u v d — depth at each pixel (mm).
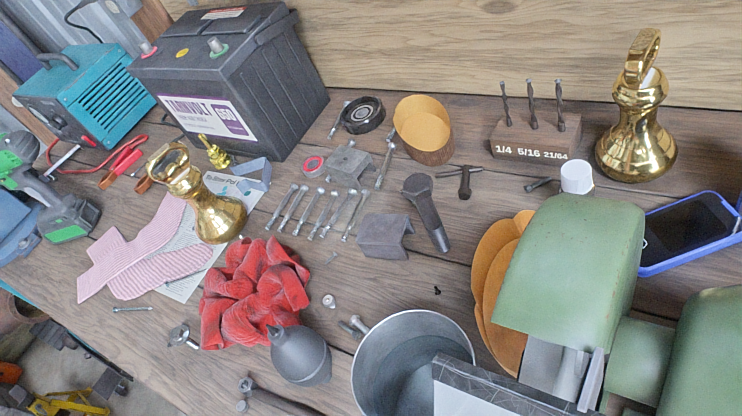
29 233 952
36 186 819
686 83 560
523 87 686
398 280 583
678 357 238
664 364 257
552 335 226
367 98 813
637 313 459
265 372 567
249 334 567
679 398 231
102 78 1022
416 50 729
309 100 837
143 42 791
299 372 465
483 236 529
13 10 1461
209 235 714
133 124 1099
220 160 853
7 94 1909
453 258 575
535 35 610
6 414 1756
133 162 1005
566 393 280
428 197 510
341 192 718
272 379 558
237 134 809
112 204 932
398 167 708
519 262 248
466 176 634
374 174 717
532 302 235
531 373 247
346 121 806
